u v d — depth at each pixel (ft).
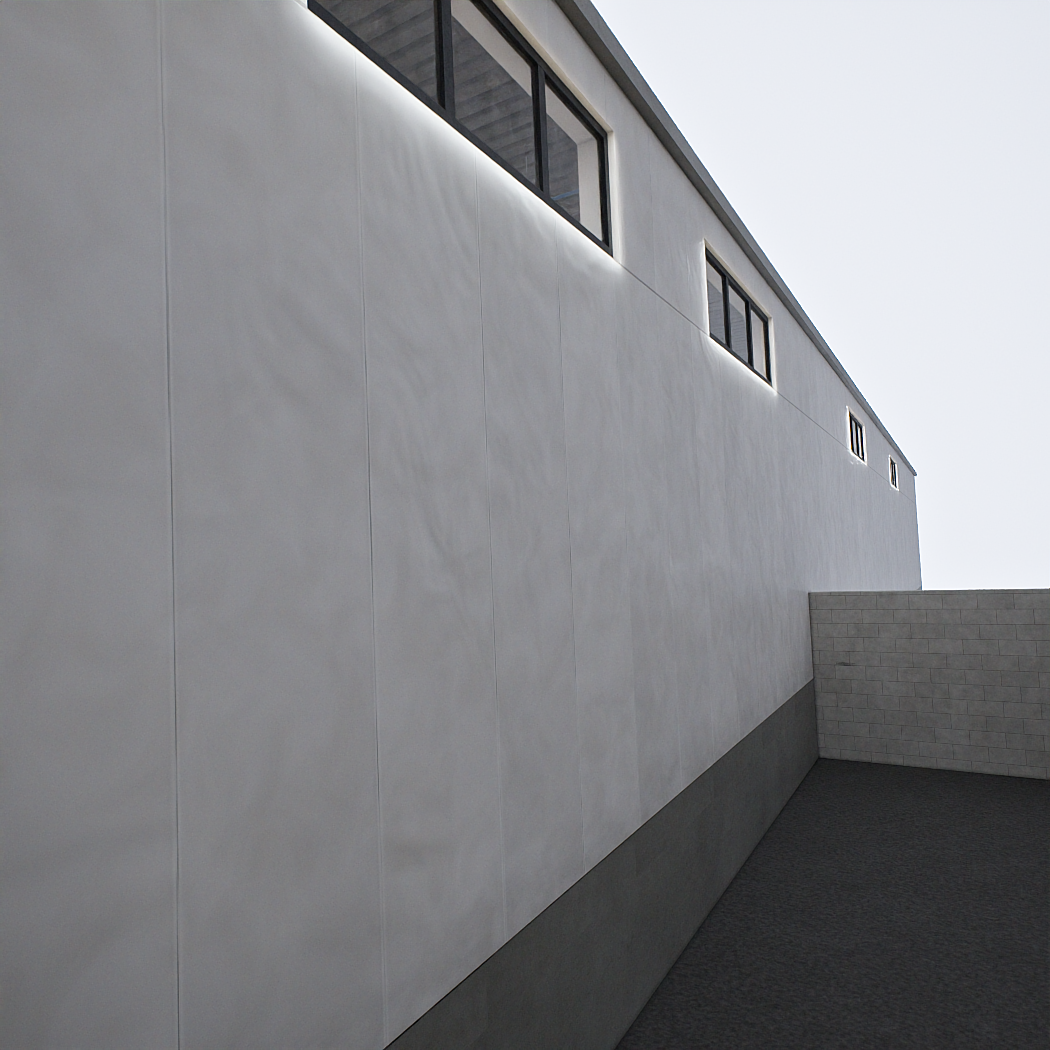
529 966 12.392
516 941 12.102
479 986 11.166
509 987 11.848
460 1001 10.751
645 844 16.898
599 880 14.801
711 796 21.190
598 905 14.695
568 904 13.659
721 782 22.079
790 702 30.871
